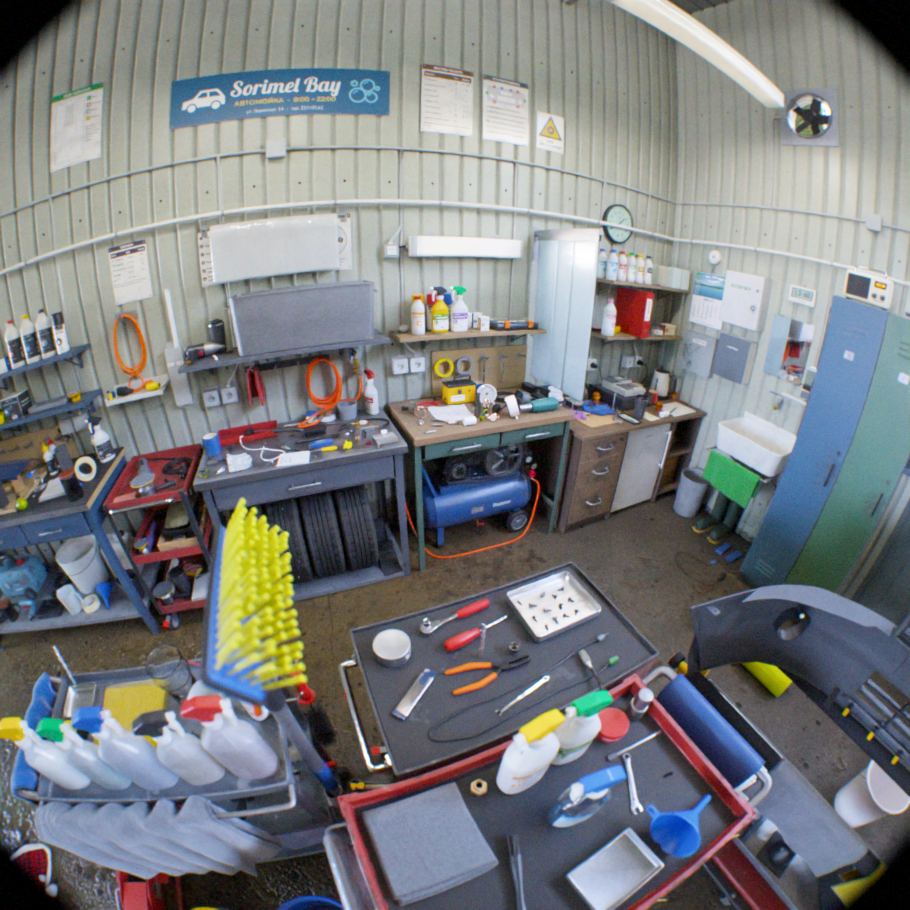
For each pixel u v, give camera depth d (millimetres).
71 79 788
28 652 1352
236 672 309
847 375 1331
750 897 579
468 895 430
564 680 826
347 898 427
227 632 316
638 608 2020
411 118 1609
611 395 2651
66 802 374
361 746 720
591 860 471
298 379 2043
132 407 1707
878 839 570
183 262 1529
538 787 621
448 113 1651
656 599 2068
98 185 1148
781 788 590
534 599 1053
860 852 331
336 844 901
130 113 1050
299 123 1431
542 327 2491
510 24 1449
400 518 2075
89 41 717
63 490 1323
